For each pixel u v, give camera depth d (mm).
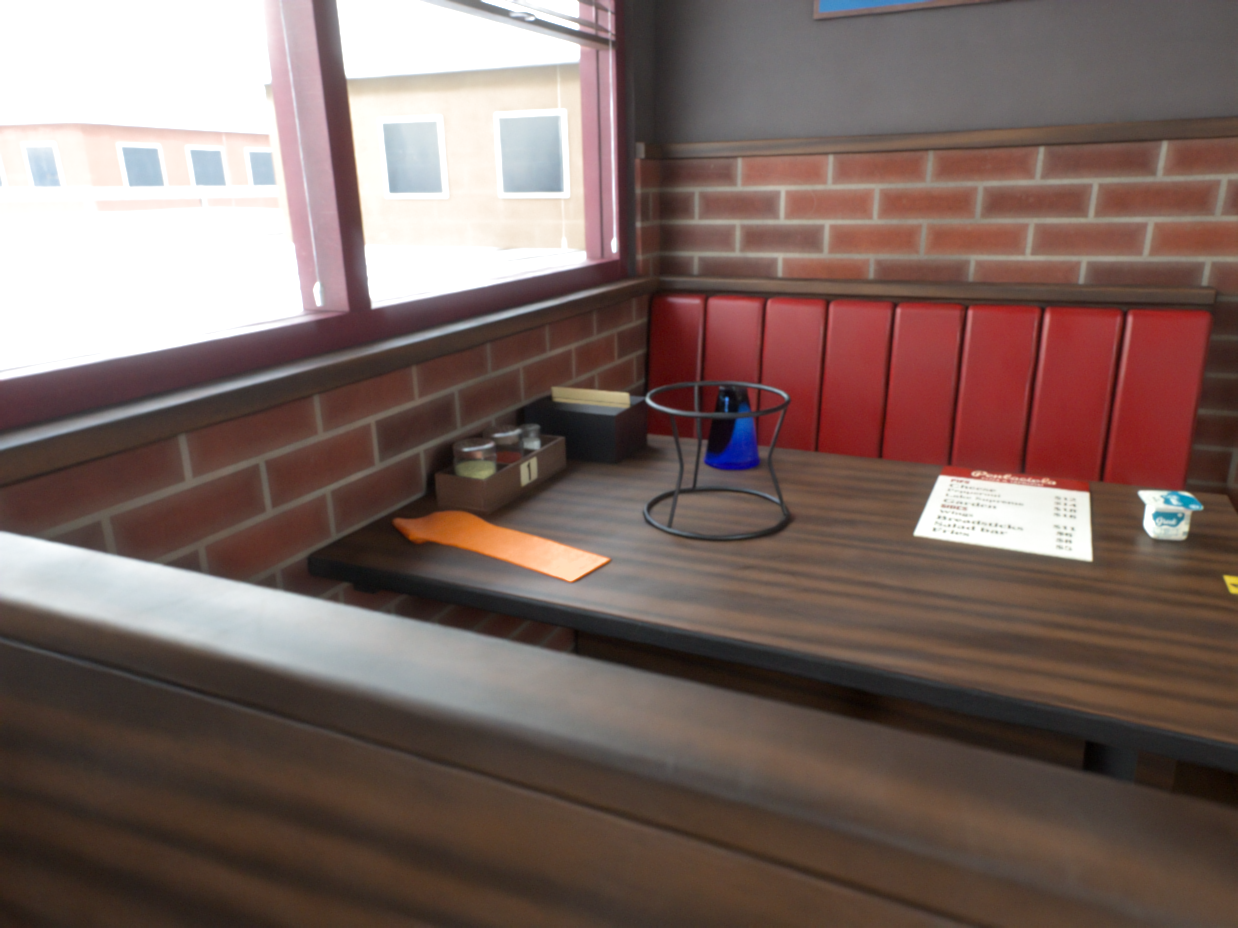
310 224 1168
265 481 1134
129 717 507
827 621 1000
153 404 961
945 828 327
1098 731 831
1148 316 1739
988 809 336
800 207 2044
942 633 971
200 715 480
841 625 991
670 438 1714
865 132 1956
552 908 409
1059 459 1841
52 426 880
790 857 346
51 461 849
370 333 1331
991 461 1895
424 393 1410
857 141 1944
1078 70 1769
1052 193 1831
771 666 955
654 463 1565
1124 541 1204
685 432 2174
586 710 401
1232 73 1676
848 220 2008
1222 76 1683
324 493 1232
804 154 2000
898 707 1702
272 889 497
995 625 987
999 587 1076
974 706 873
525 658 445
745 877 358
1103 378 1785
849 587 1082
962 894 319
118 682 502
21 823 591
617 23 1948
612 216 2064
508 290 1664
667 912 380
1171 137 1717
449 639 465
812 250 2059
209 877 519
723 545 1211
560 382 1817
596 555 1179
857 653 933
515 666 438
